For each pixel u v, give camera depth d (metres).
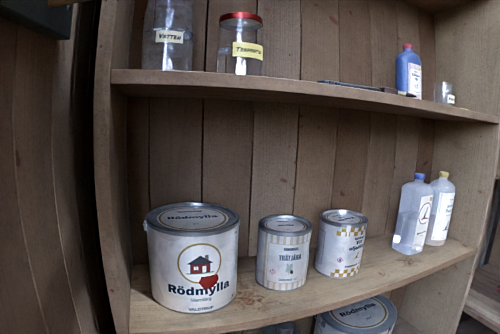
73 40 0.373
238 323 0.456
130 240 0.616
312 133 0.725
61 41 0.317
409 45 0.677
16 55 0.197
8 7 0.147
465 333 0.910
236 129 0.667
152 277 0.500
